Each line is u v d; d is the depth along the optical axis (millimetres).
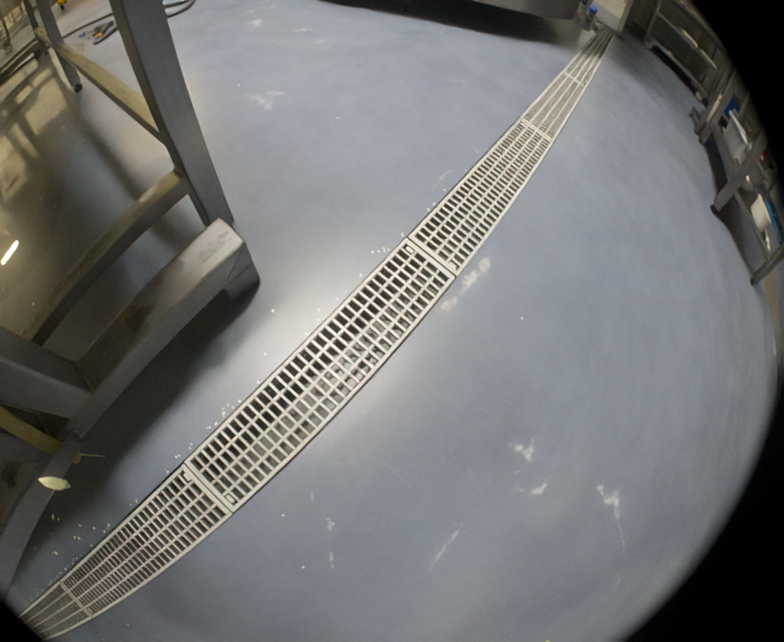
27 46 926
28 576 291
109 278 577
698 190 743
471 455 473
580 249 609
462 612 357
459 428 489
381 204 634
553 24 1121
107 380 390
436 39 894
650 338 534
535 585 363
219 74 803
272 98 751
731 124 556
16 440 267
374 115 727
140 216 408
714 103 662
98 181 669
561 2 774
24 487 309
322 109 733
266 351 534
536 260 597
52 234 618
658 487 400
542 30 1051
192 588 374
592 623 271
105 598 331
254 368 524
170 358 526
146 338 414
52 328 371
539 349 534
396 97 756
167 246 601
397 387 515
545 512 424
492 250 602
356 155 678
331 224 617
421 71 808
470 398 507
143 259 591
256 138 698
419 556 411
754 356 474
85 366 391
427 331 547
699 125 879
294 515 440
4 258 597
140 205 414
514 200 674
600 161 718
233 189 646
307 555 414
